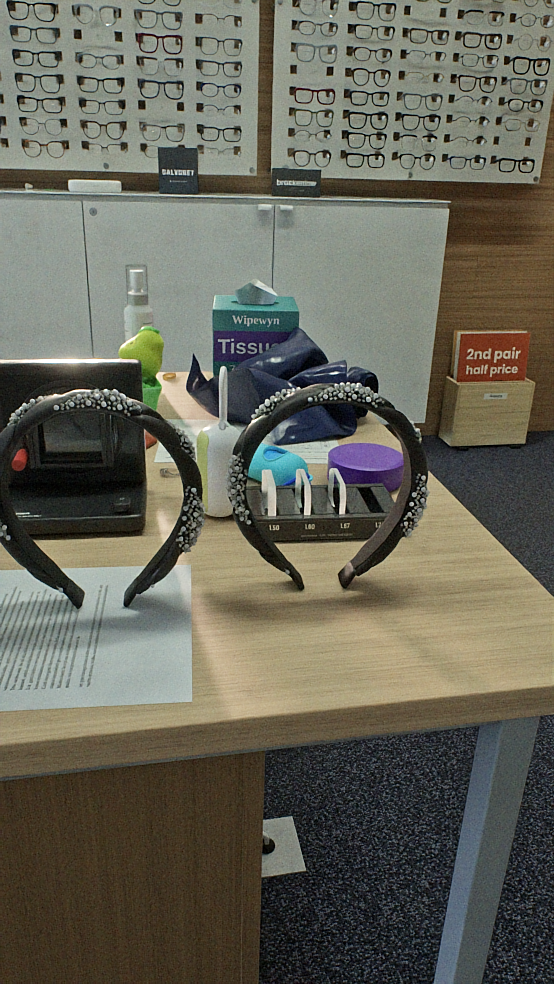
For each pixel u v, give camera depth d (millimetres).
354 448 777
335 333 2567
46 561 529
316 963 1039
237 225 2361
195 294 2424
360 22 2355
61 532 631
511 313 2983
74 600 529
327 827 1255
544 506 2497
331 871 1176
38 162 2345
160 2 2233
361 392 501
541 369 3111
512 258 2890
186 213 2318
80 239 2291
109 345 2439
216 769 605
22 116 2286
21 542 511
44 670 468
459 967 634
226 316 971
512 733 530
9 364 640
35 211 2236
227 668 476
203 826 628
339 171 2525
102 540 632
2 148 2310
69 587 531
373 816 1279
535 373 3113
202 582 573
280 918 1100
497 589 576
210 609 539
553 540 2266
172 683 460
